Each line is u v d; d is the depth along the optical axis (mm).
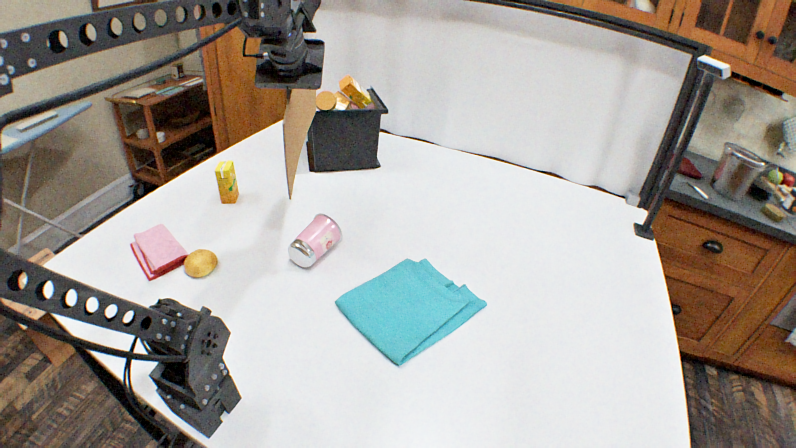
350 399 554
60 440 1102
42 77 1612
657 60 893
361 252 837
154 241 784
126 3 1926
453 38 1113
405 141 1347
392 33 1196
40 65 186
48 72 1637
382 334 644
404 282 756
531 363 624
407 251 851
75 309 260
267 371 579
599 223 1007
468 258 845
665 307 745
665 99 940
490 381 593
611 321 709
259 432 494
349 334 656
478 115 1228
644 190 1065
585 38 960
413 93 1285
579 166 1166
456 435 515
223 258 787
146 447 1175
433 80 1231
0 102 1422
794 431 1243
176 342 394
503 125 1223
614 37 911
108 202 2335
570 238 936
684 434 497
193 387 417
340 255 824
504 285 781
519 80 1115
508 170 1223
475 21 1056
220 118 1912
